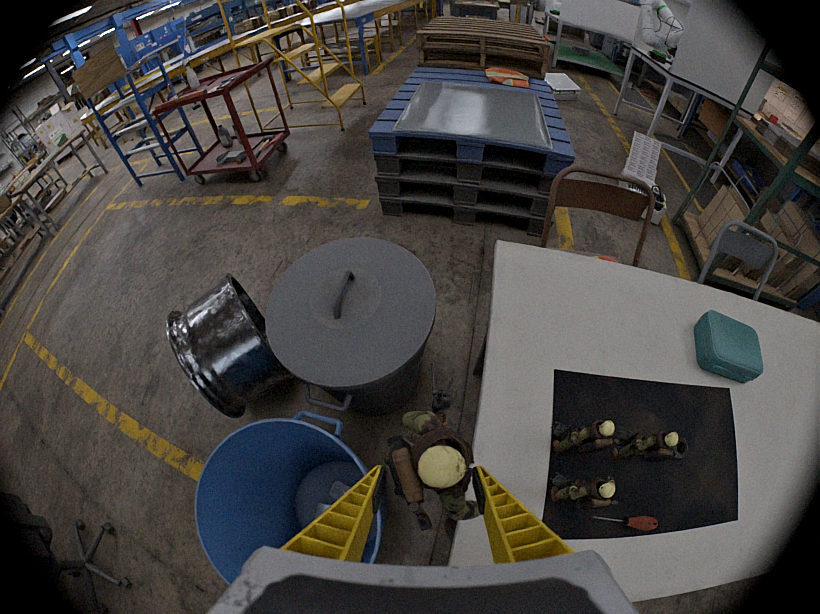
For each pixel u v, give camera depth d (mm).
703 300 604
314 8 5044
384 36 4426
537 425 504
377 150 1501
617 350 563
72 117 4425
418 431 158
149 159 2983
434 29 1908
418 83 1781
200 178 2270
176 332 936
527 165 1422
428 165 1684
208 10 5738
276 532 842
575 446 473
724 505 342
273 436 781
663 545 342
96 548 782
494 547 95
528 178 1587
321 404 804
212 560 505
